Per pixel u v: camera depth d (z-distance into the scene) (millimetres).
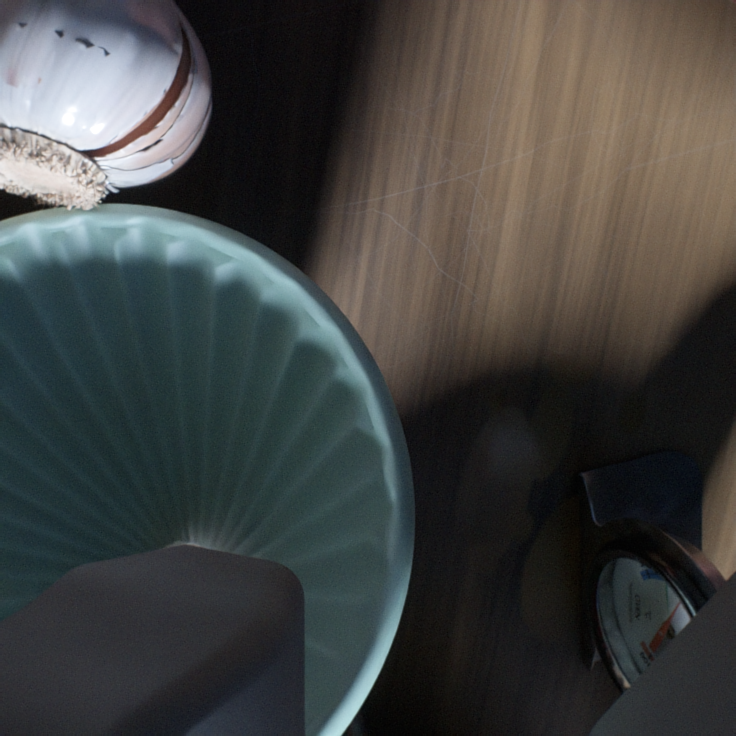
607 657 340
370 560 221
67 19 213
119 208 240
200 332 254
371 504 225
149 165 235
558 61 294
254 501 272
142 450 280
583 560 346
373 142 287
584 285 318
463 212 301
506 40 288
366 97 283
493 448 327
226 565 161
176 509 293
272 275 233
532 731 367
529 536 341
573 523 343
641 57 300
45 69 213
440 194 297
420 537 330
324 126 283
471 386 319
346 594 225
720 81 309
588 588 339
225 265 238
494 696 358
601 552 328
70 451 276
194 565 158
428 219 299
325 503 242
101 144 222
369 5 276
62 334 258
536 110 297
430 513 329
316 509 246
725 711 182
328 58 277
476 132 294
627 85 302
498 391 322
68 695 109
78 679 112
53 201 241
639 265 321
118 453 280
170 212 239
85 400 269
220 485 281
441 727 356
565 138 302
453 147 294
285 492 259
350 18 276
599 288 320
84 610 131
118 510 289
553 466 334
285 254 291
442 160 294
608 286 320
